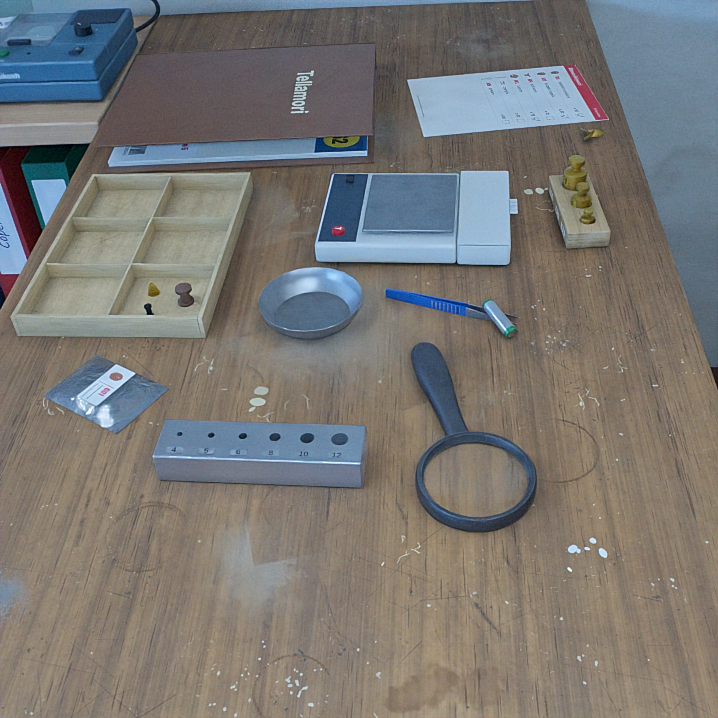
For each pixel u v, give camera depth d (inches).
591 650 22.51
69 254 36.20
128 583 24.75
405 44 49.41
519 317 31.75
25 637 23.67
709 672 21.89
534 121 42.26
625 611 23.25
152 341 32.20
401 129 42.45
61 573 25.11
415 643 22.94
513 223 36.30
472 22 51.11
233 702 22.04
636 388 29.13
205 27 52.76
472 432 27.36
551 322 31.74
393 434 28.26
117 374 30.39
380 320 32.34
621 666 22.15
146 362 31.40
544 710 21.44
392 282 33.92
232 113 41.54
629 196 37.27
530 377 29.78
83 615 24.08
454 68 46.89
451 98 44.40
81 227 37.20
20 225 52.27
